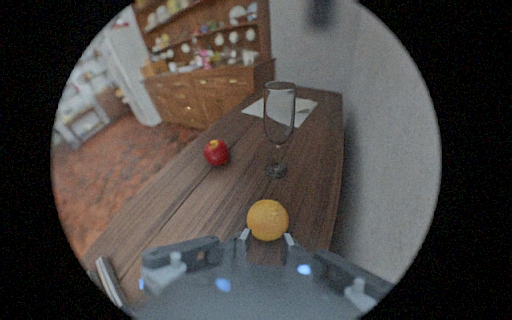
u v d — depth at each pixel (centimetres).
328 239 22.3
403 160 17.8
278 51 118.2
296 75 127.4
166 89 167.1
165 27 145.5
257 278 5.5
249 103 66.7
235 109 63.5
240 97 123.2
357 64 69.5
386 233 16.5
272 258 21.7
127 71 165.1
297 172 34.3
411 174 15.0
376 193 24.5
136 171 160.4
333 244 37.6
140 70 168.1
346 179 50.3
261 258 21.9
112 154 202.5
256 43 120.7
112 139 246.3
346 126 77.1
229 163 39.4
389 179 21.0
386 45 27.7
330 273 29.4
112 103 312.0
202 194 33.1
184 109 180.5
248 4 94.1
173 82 151.7
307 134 44.6
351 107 72.5
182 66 169.6
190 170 39.2
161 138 208.8
